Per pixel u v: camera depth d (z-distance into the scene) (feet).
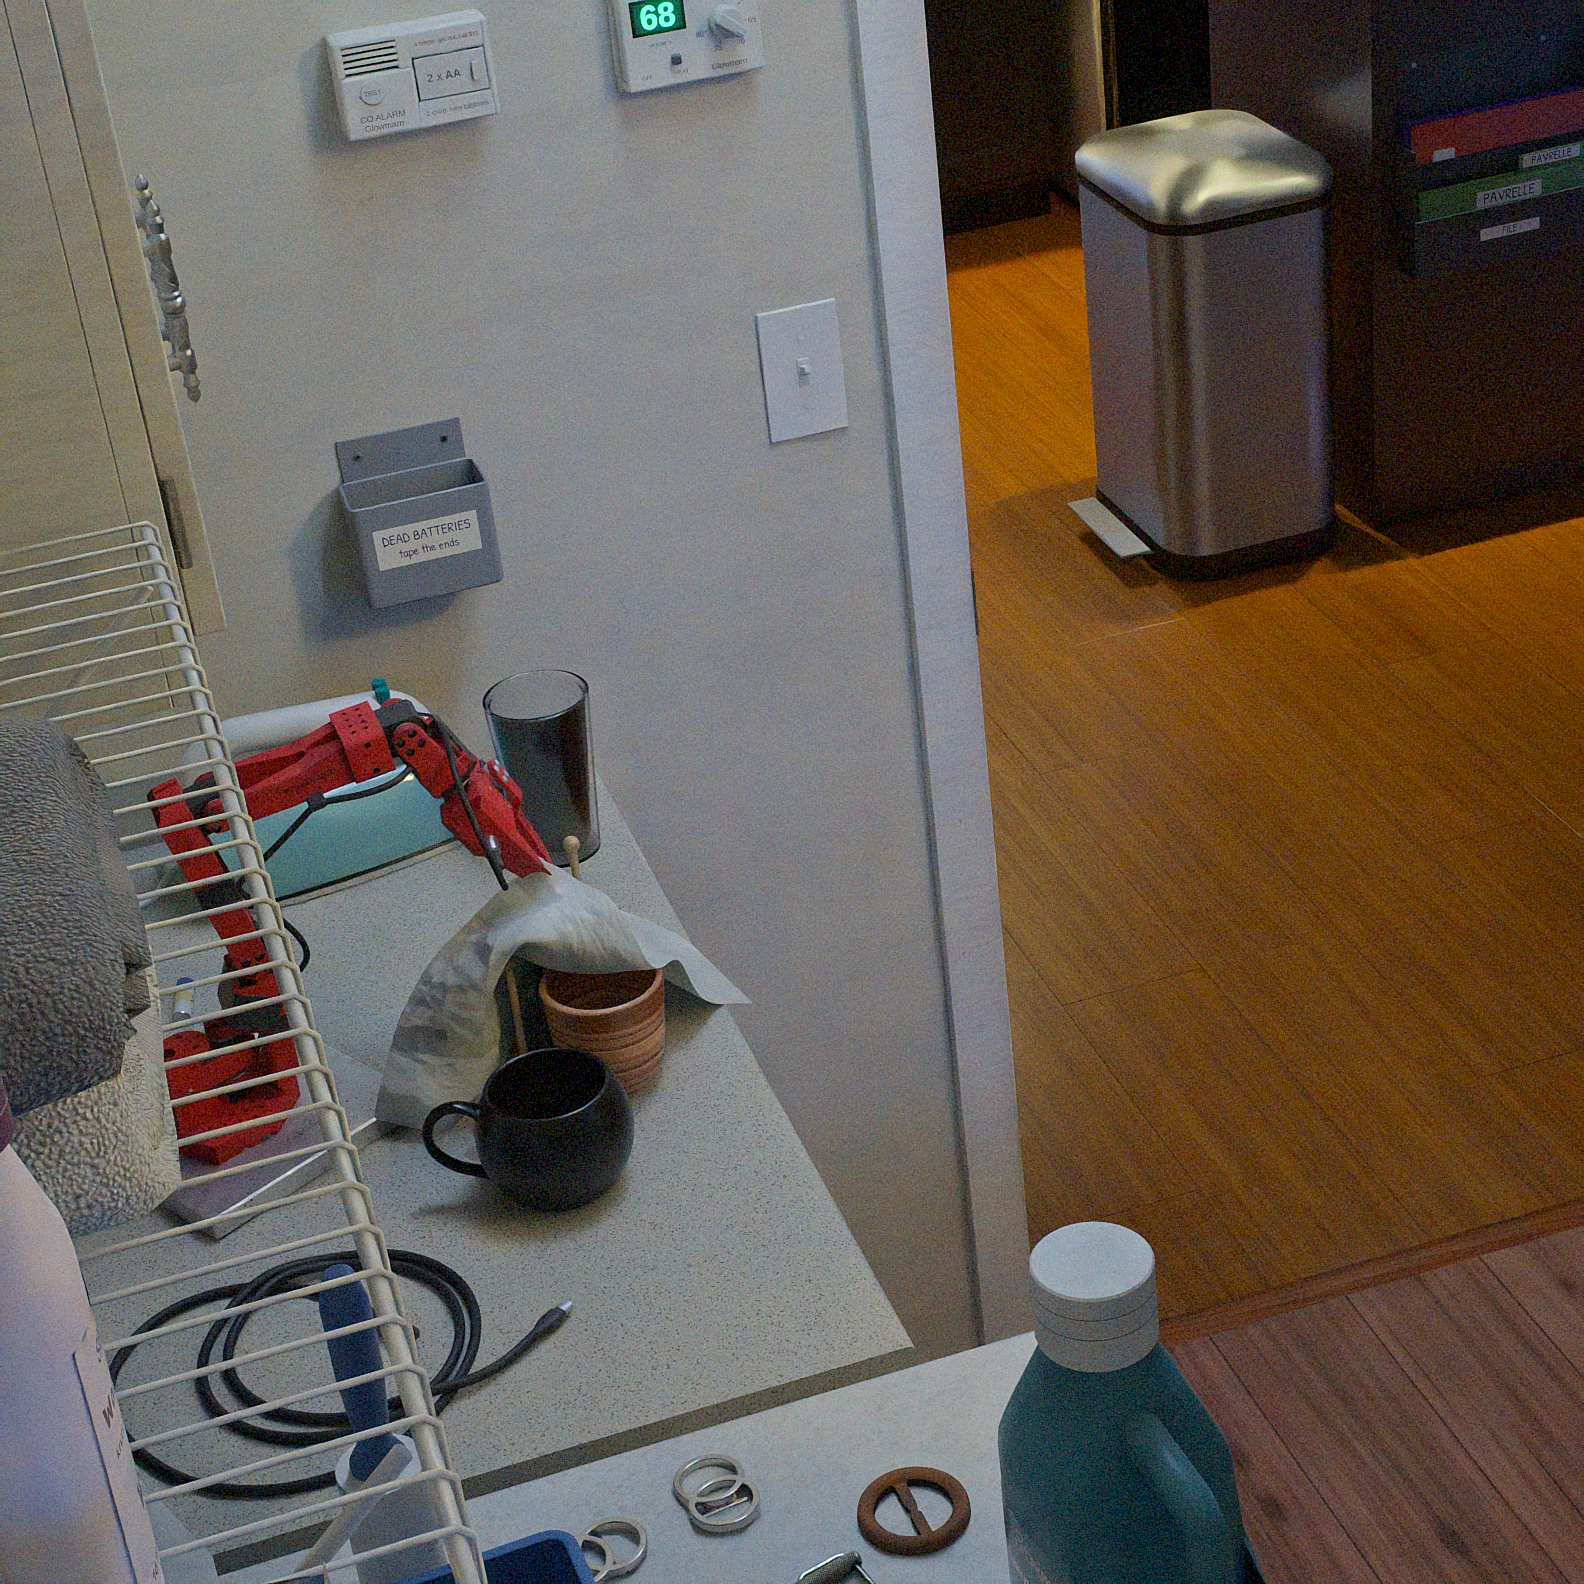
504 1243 6.497
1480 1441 9.947
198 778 6.632
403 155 7.643
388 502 8.023
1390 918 12.740
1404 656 14.779
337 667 8.210
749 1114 6.817
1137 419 15.686
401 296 7.803
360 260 7.728
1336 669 14.736
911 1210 9.662
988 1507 5.609
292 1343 3.126
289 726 7.781
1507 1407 10.074
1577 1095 11.528
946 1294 9.861
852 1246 6.359
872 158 7.980
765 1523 5.635
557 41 7.635
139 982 3.404
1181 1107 11.720
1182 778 13.962
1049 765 14.203
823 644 8.642
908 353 8.258
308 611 8.111
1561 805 13.397
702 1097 6.895
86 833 3.461
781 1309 6.203
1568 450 16.193
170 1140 3.444
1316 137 15.609
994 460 17.424
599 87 7.720
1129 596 15.684
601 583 8.341
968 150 20.372
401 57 7.422
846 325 8.223
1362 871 13.089
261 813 6.545
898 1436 5.803
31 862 3.371
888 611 8.660
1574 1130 11.341
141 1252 6.612
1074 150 20.831
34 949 3.235
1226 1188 11.248
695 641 8.511
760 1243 6.401
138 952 3.387
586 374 8.054
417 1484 5.362
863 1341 6.087
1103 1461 4.715
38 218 4.893
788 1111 9.339
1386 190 15.159
